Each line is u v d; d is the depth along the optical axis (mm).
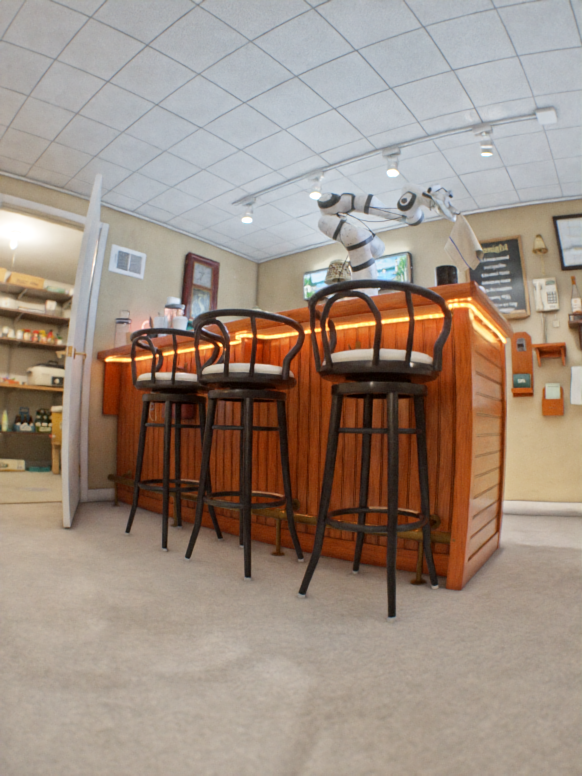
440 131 2014
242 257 4063
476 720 602
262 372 1617
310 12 1242
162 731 586
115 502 2744
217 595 1332
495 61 1373
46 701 594
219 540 2057
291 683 803
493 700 659
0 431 3668
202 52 1476
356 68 1587
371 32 1337
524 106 1640
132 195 2812
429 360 1300
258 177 2659
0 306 3894
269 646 985
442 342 1310
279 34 1380
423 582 1444
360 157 2350
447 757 506
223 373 1594
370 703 713
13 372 4169
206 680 795
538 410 2568
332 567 1682
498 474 1793
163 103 1832
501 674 757
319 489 1905
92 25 1184
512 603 1164
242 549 1926
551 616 1012
